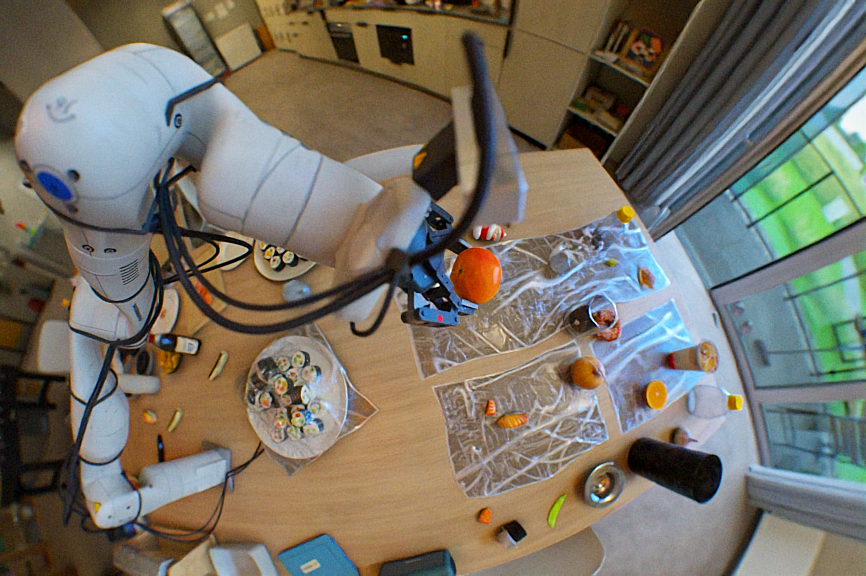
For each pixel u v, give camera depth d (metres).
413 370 0.503
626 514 0.881
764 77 0.444
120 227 0.062
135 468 0.326
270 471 0.403
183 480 0.259
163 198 0.082
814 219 2.749
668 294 0.570
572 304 0.559
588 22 0.812
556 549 0.386
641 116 1.368
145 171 0.057
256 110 2.264
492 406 0.466
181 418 0.420
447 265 0.594
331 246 0.133
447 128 0.106
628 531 0.835
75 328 0.092
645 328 0.534
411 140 1.855
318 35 2.122
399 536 0.368
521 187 0.079
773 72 0.379
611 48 0.982
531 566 0.366
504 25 1.102
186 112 0.071
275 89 2.470
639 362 0.503
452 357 0.514
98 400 0.115
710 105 0.783
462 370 0.504
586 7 0.748
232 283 0.572
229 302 0.097
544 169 0.726
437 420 0.466
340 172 0.127
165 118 0.058
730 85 0.616
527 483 0.414
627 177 1.645
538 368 0.505
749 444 0.919
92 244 0.059
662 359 0.503
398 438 0.451
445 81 1.830
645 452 0.375
